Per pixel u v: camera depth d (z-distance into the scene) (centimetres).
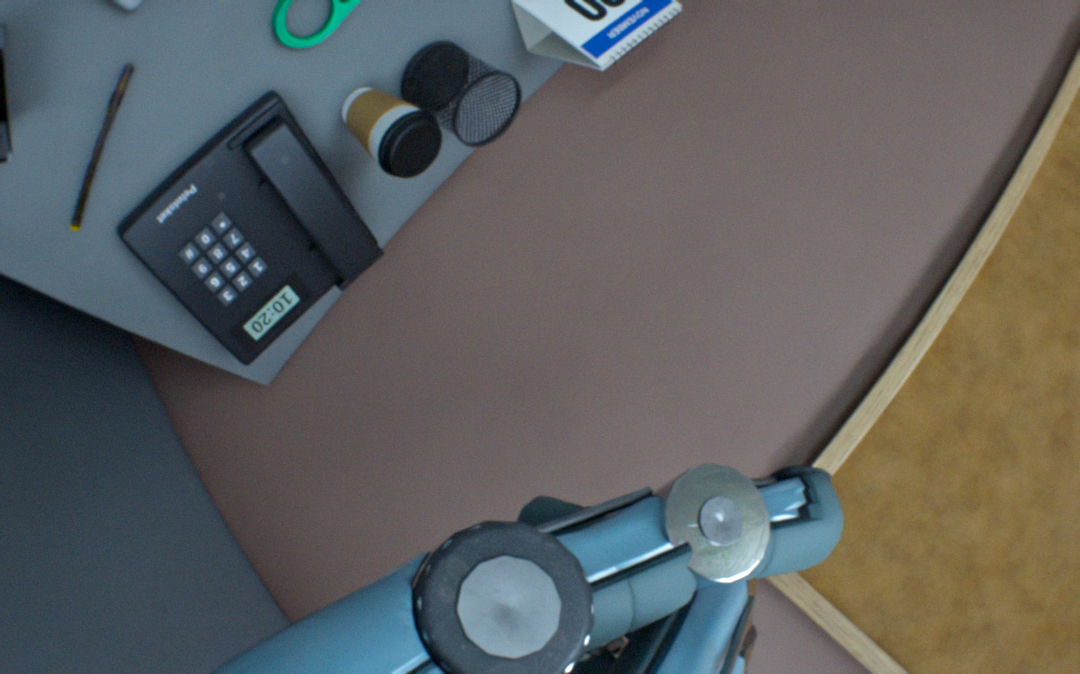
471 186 73.3
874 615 48.9
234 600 58.5
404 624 6.9
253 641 55.4
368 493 66.1
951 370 52.6
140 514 55.6
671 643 9.1
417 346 69.3
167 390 79.0
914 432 52.3
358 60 52.8
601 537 8.8
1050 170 54.0
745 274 61.9
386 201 68.7
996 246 54.1
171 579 52.2
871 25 65.9
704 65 69.9
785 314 59.8
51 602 35.4
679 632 9.4
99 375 67.4
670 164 67.3
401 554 63.3
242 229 51.1
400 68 57.2
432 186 72.8
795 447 56.3
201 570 57.8
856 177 61.5
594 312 64.9
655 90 70.6
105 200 41.3
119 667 37.0
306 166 49.1
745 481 9.5
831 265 59.8
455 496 63.5
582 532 8.8
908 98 62.2
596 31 59.9
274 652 6.4
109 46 33.2
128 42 34.3
